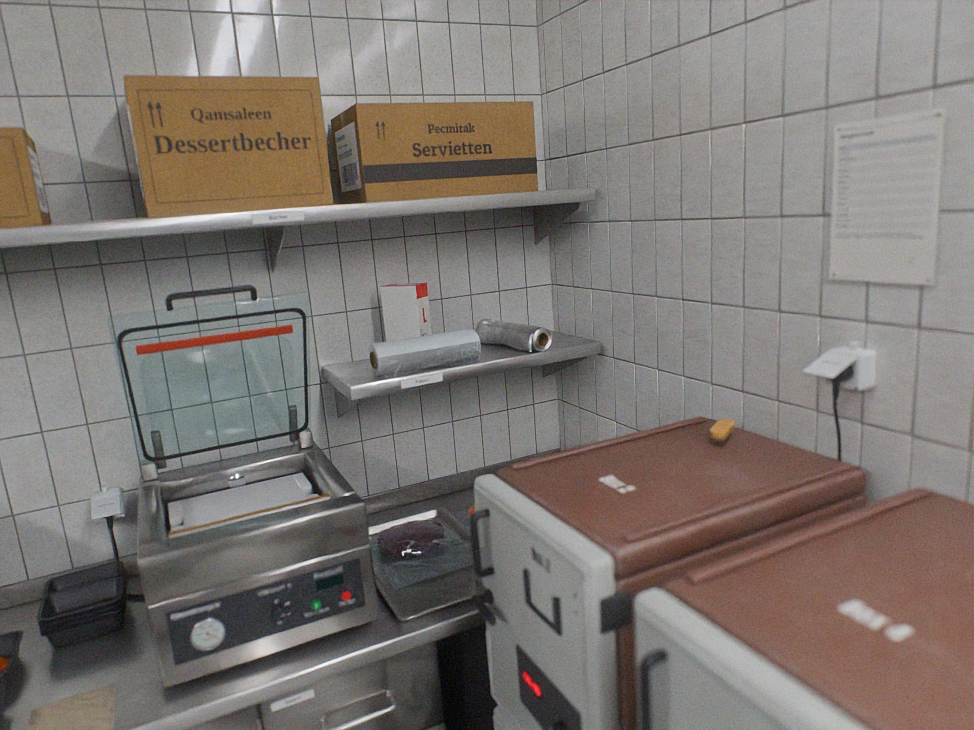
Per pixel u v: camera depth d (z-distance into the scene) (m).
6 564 1.815
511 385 2.391
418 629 1.583
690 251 1.756
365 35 1.987
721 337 1.708
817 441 1.501
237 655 1.466
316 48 1.936
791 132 1.433
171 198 1.566
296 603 1.503
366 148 1.743
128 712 1.382
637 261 1.953
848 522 1.118
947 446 1.249
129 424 1.887
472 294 2.271
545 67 2.209
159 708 1.387
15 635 1.607
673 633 0.910
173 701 1.404
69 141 1.721
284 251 1.989
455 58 2.113
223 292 1.552
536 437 2.472
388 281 2.138
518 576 1.330
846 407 1.422
